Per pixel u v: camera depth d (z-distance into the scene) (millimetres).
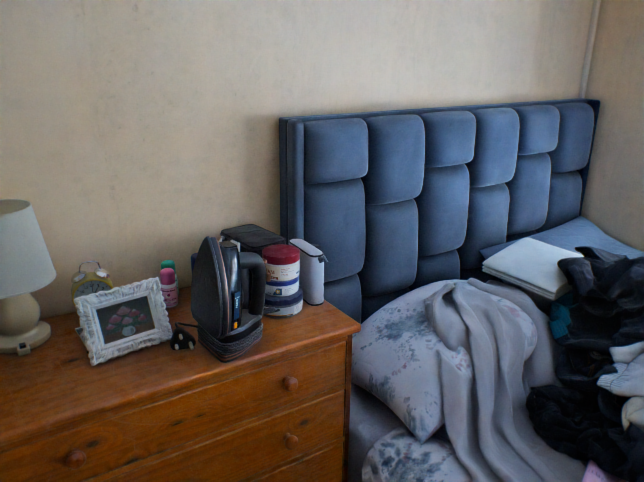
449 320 1569
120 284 1495
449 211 1909
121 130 1382
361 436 1560
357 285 1812
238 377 1241
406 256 1860
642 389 1346
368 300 1889
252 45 1505
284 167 1610
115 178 1408
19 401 1067
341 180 1645
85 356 1223
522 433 1501
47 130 1292
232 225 1630
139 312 1258
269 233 1531
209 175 1545
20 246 1162
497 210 2057
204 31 1424
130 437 1134
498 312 1586
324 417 1429
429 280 1976
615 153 2292
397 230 1803
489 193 2039
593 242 2109
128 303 1246
